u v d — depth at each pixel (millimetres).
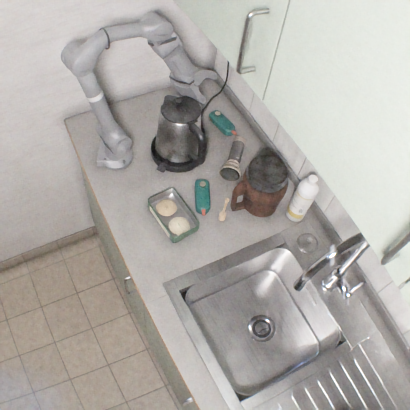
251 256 1197
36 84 1252
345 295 1084
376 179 539
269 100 715
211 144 1405
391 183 513
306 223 1270
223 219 1247
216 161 1369
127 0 1154
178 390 1469
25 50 1122
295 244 1229
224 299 1293
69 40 1177
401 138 468
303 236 1237
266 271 1354
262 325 1253
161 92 1519
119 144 1218
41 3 1017
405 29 391
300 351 1219
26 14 1021
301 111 642
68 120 1414
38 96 1297
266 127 1387
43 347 1848
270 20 615
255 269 1303
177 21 1316
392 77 442
